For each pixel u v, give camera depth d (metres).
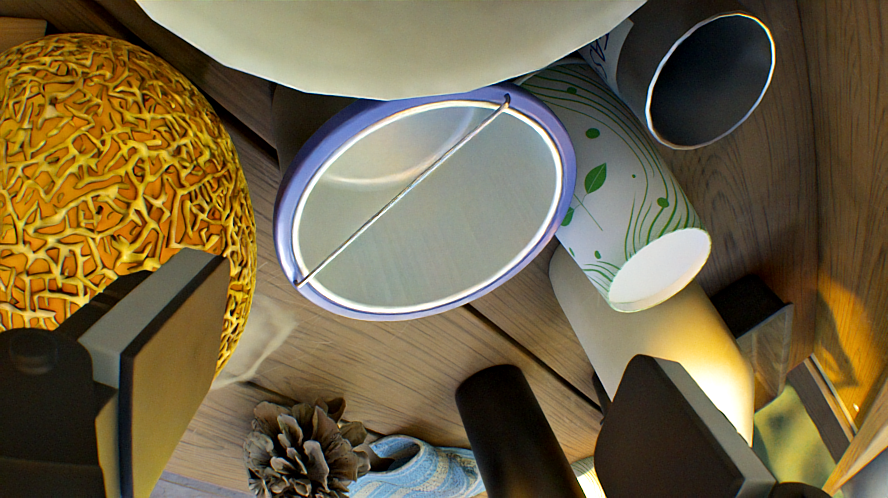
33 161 0.130
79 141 0.140
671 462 0.075
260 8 0.146
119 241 0.143
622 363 0.346
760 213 0.472
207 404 0.418
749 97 0.244
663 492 0.075
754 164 0.419
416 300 0.271
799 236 0.530
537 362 0.531
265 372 0.411
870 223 0.397
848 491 0.569
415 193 0.314
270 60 0.137
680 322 0.336
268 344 0.390
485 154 0.296
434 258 0.286
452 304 0.275
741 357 0.327
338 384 0.450
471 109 0.303
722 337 0.331
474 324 0.448
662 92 0.273
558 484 0.430
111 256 0.142
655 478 0.078
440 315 0.426
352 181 0.312
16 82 0.137
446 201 0.304
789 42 0.336
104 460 0.052
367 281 0.269
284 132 0.235
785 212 0.487
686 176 0.402
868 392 0.613
